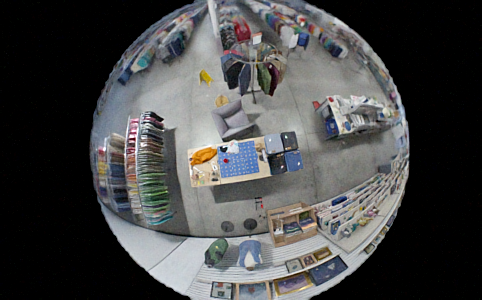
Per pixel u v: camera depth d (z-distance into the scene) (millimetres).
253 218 2763
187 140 3106
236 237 2577
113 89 4004
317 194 2842
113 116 3419
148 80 3629
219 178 2195
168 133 3150
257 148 2262
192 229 2685
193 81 3462
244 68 1898
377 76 3562
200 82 3299
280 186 2897
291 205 2699
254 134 3121
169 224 2683
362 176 2885
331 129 2979
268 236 2398
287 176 2937
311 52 3796
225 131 2462
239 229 2709
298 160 2082
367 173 2895
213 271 1226
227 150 2236
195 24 4676
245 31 2473
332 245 1320
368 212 1323
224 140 2487
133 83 3715
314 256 1218
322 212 2236
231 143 2250
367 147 3052
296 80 3441
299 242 1834
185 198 2840
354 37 3214
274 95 3323
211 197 2855
